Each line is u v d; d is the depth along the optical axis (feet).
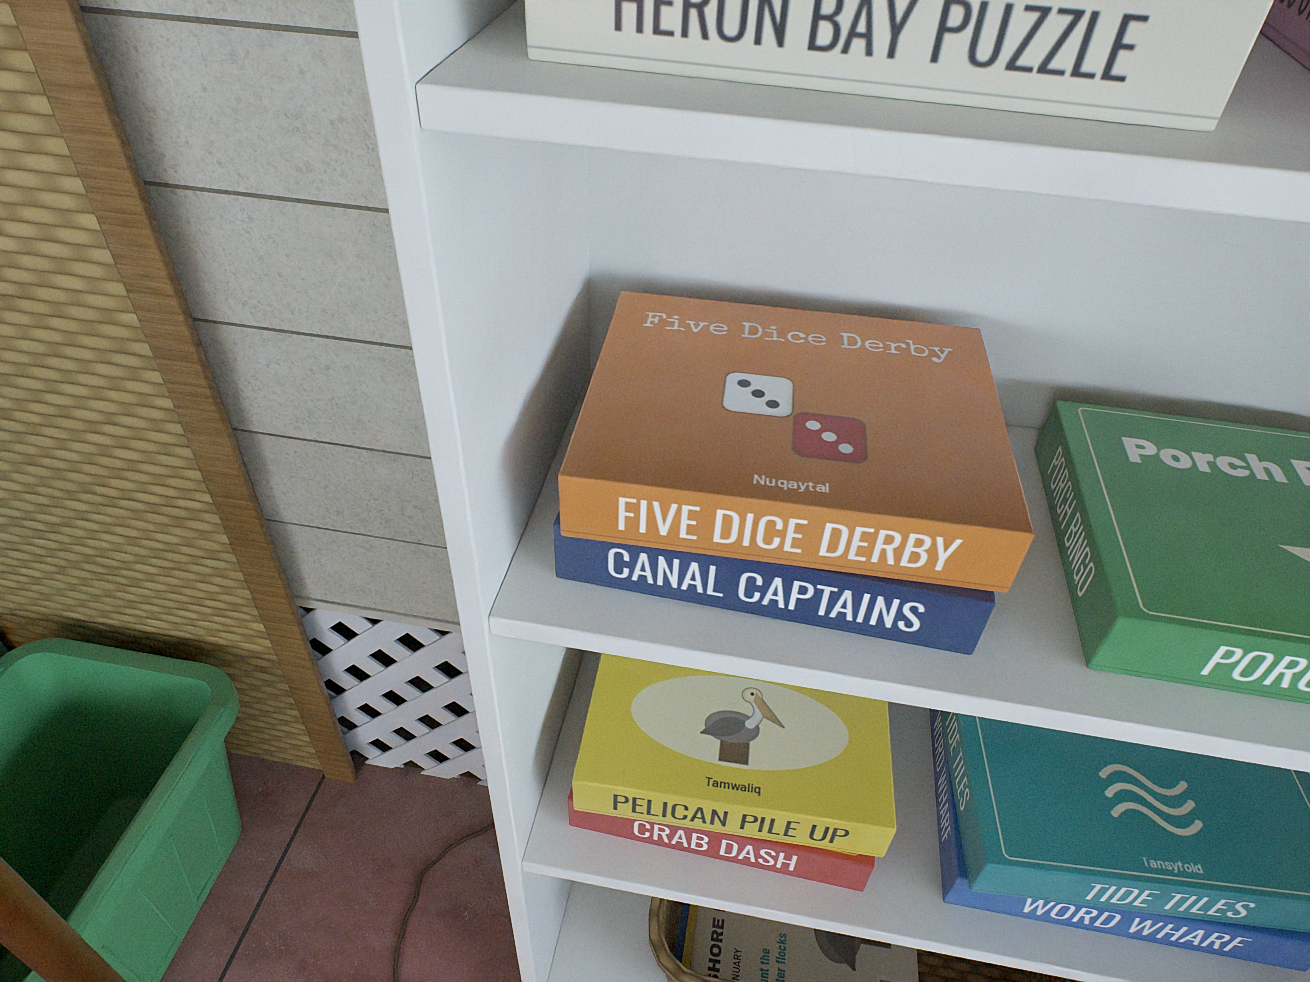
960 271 2.110
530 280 1.755
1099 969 2.385
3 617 3.942
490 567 1.772
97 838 4.059
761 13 1.089
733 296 2.262
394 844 4.104
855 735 2.529
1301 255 1.946
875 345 2.028
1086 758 2.501
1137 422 2.118
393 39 1.056
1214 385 2.188
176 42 2.148
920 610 1.715
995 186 1.057
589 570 1.847
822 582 1.722
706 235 2.165
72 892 3.874
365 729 4.187
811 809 2.352
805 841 2.425
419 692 3.914
